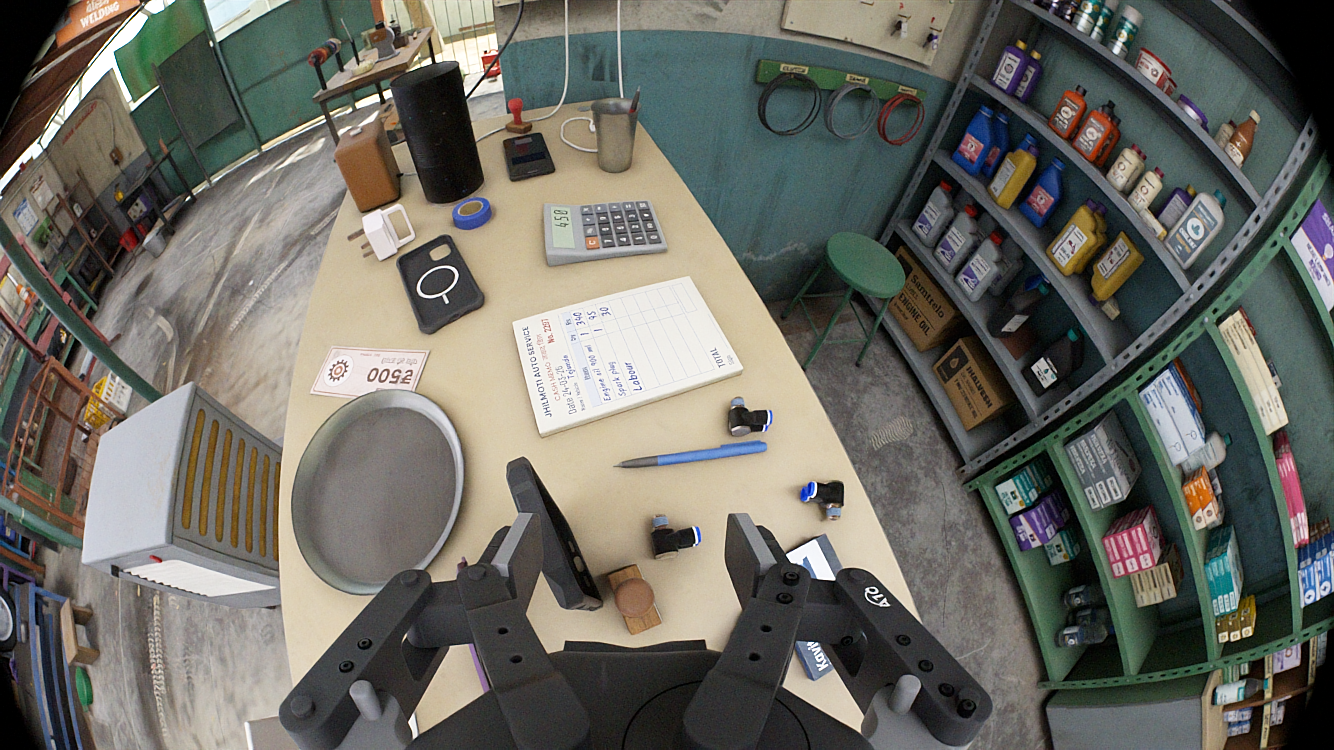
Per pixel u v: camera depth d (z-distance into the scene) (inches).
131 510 12.94
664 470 14.00
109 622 22.01
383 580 11.15
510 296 17.37
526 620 2.98
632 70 28.45
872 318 67.10
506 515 12.81
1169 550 22.75
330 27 78.32
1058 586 40.39
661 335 16.24
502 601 3.45
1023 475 43.57
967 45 28.92
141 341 54.14
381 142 17.98
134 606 26.84
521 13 19.64
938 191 45.14
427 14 129.19
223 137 85.19
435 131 16.50
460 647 10.57
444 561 11.84
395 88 13.85
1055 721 29.83
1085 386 30.13
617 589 9.73
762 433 14.93
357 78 52.55
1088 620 33.31
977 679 38.08
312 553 10.87
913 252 55.50
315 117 106.23
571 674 2.70
